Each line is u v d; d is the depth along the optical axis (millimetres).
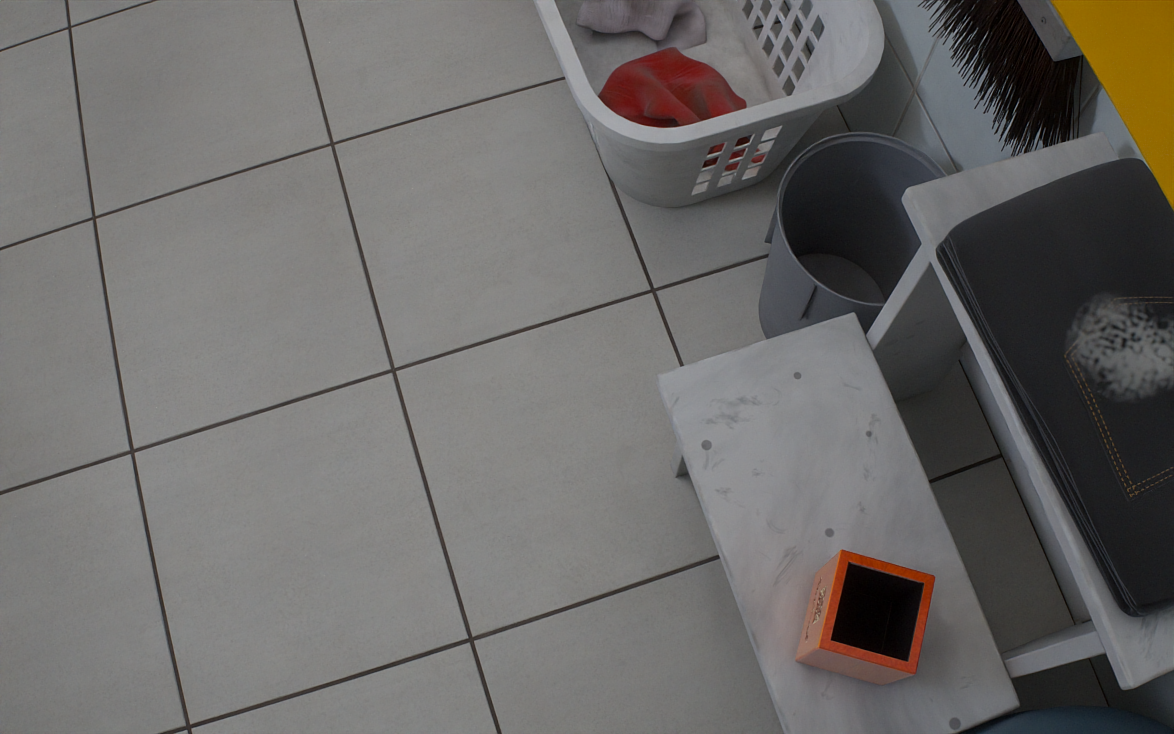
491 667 1188
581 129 1436
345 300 1344
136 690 1171
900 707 936
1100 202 784
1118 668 714
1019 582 1226
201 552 1229
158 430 1281
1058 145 855
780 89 1421
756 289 1355
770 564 982
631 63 1461
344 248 1370
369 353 1320
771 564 982
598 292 1351
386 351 1322
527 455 1276
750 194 1403
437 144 1426
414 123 1437
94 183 1403
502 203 1395
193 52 1479
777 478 1011
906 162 1161
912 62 1212
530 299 1347
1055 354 742
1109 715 885
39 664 1178
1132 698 1118
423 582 1221
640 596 1218
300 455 1272
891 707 936
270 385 1303
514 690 1180
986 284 763
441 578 1223
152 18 1501
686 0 1447
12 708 1159
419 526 1244
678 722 1169
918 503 1003
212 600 1209
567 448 1280
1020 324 752
